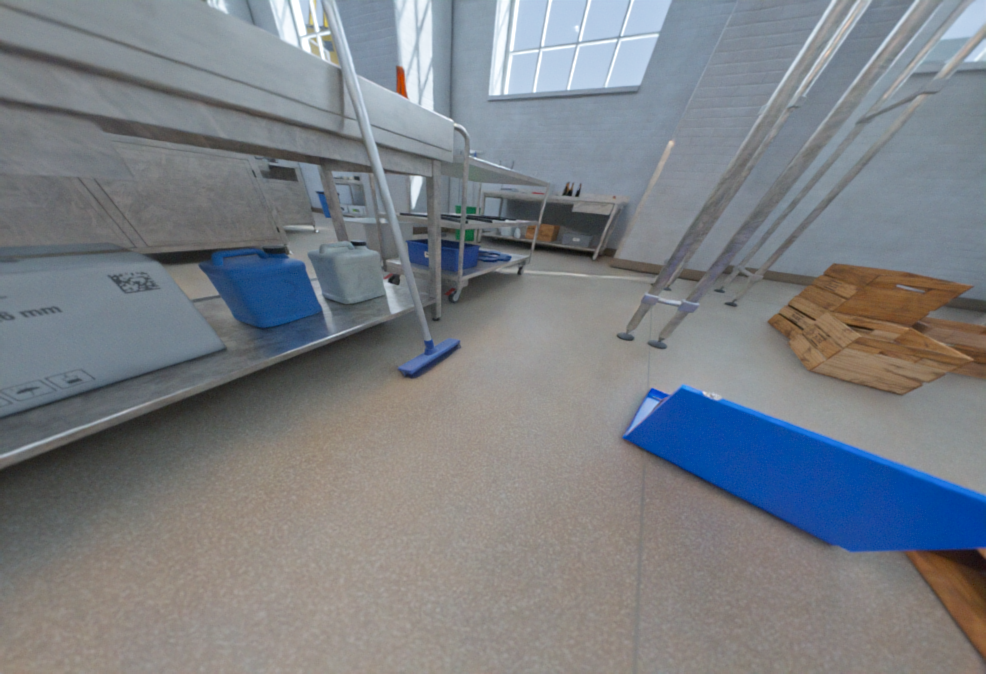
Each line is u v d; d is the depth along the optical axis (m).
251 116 0.491
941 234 2.520
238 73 0.431
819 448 0.431
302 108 0.518
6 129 0.344
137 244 1.647
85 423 0.491
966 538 0.382
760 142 0.801
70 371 0.529
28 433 0.464
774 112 0.754
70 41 0.314
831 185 2.649
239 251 0.775
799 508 0.522
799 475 0.480
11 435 0.458
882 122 2.324
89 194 1.433
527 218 4.202
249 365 0.686
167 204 1.676
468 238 4.133
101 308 0.526
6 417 0.489
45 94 0.333
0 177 1.226
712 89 2.067
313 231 3.646
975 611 0.453
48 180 1.323
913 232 2.587
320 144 0.602
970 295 2.650
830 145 2.515
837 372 1.169
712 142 2.227
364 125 0.586
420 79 3.237
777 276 3.235
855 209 2.667
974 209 2.364
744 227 0.927
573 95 3.130
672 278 2.301
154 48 0.360
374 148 0.614
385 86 3.153
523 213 4.186
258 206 2.058
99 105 0.366
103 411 0.519
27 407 0.505
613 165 3.336
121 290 0.537
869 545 0.479
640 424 0.656
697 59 2.578
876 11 1.615
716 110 2.118
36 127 0.359
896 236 2.648
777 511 0.560
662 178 2.501
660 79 2.757
